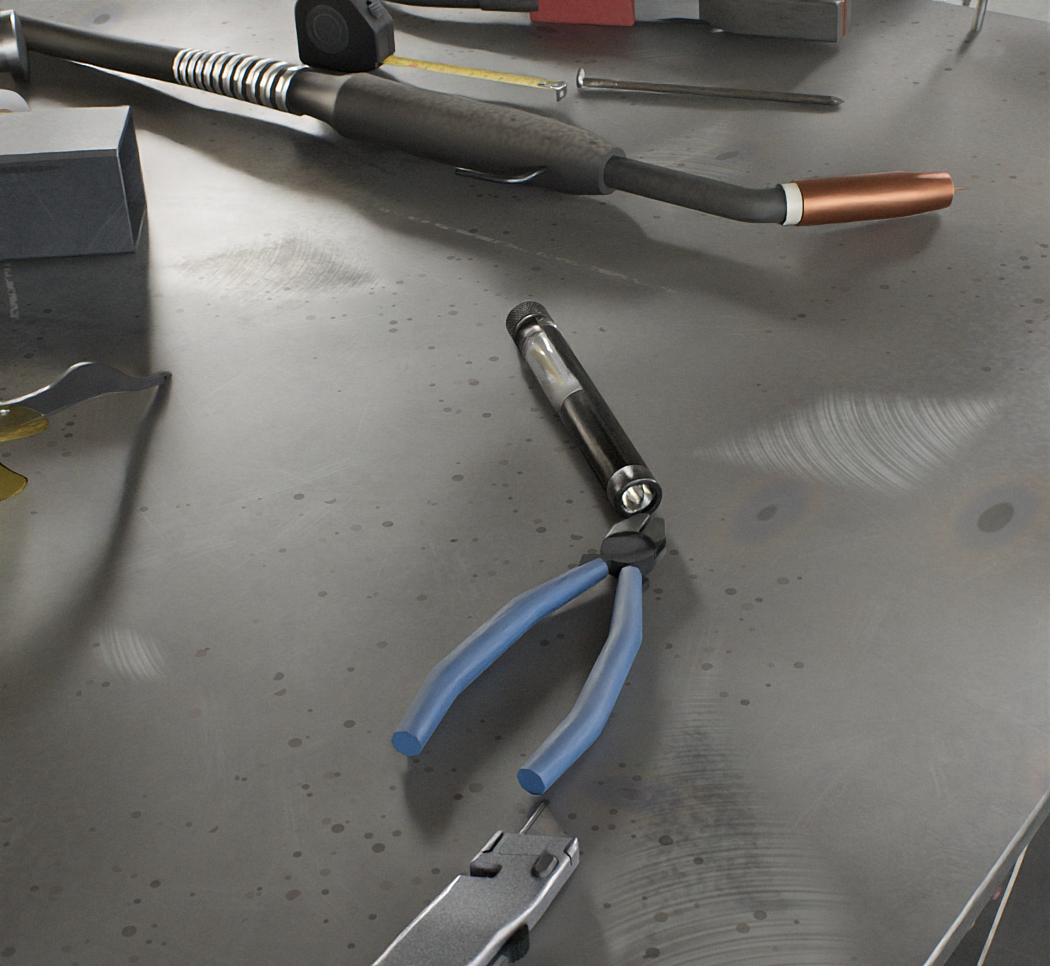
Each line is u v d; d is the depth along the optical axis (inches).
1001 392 35.37
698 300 38.59
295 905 25.71
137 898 25.92
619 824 26.70
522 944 24.50
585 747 27.63
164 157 45.09
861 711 28.41
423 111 43.35
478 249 40.73
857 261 39.65
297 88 45.40
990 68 47.43
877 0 51.40
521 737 28.24
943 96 46.18
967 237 40.32
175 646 30.28
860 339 37.10
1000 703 28.43
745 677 29.14
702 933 25.03
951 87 46.59
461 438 34.82
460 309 38.67
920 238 40.36
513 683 29.23
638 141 44.79
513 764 27.77
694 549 31.82
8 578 31.90
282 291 39.57
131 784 27.75
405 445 34.70
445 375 36.62
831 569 31.23
